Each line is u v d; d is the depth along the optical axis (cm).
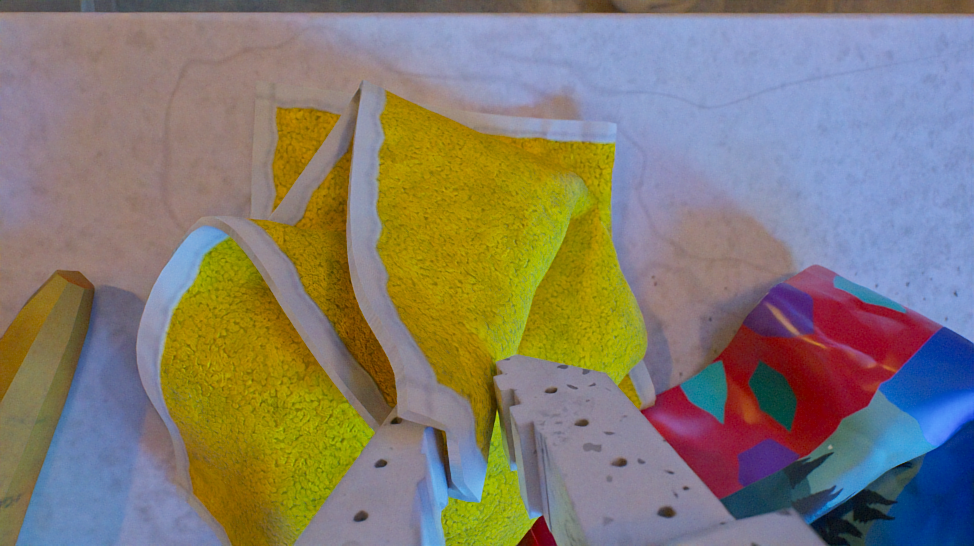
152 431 17.5
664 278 20.0
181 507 17.9
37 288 16.4
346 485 8.6
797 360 17.6
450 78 17.8
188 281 13.7
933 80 21.0
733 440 18.8
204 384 13.6
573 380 10.2
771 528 5.7
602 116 18.9
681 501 7.4
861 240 21.3
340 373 12.1
